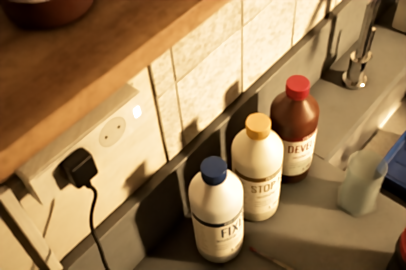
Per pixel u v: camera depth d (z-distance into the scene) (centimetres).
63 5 34.7
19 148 30.1
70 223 70.3
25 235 62.0
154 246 90.0
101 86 33.0
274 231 90.7
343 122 105.3
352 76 109.0
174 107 75.1
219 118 87.4
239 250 87.3
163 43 35.8
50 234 68.0
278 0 83.6
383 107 118.4
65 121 32.0
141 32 35.2
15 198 57.0
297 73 101.6
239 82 87.5
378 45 119.2
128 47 34.3
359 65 106.0
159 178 80.4
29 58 34.3
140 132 72.4
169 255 89.2
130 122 62.9
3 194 55.3
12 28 36.4
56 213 66.7
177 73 71.2
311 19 97.8
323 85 112.3
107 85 33.4
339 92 110.7
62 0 34.4
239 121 91.5
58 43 35.0
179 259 88.6
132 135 71.3
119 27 35.7
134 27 35.6
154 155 78.7
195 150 83.7
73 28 36.0
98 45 34.6
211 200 73.5
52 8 34.5
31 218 63.2
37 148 31.2
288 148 87.8
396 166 118.3
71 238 72.3
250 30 81.3
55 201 65.2
